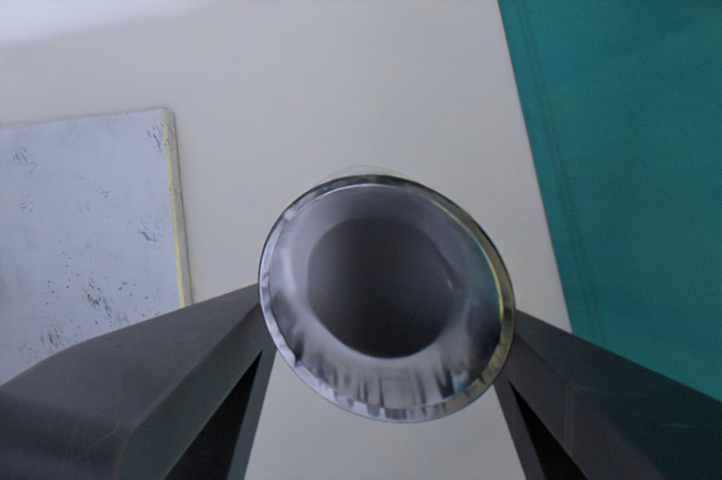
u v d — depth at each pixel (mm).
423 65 273
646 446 64
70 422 70
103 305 291
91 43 336
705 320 223
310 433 264
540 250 245
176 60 316
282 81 294
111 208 298
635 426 68
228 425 105
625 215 237
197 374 86
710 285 224
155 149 295
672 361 224
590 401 74
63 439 68
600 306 235
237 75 303
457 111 265
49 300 301
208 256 293
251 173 292
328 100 285
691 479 58
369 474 253
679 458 62
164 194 289
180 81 313
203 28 314
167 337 96
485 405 243
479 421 243
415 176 266
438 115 267
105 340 94
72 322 295
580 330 236
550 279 243
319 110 286
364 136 277
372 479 253
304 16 296
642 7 246
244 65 302
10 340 305
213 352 92
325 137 283
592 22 252
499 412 241
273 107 294
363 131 277
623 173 239
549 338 95
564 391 80
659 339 227
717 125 231
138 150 298
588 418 73
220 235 292
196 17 316
